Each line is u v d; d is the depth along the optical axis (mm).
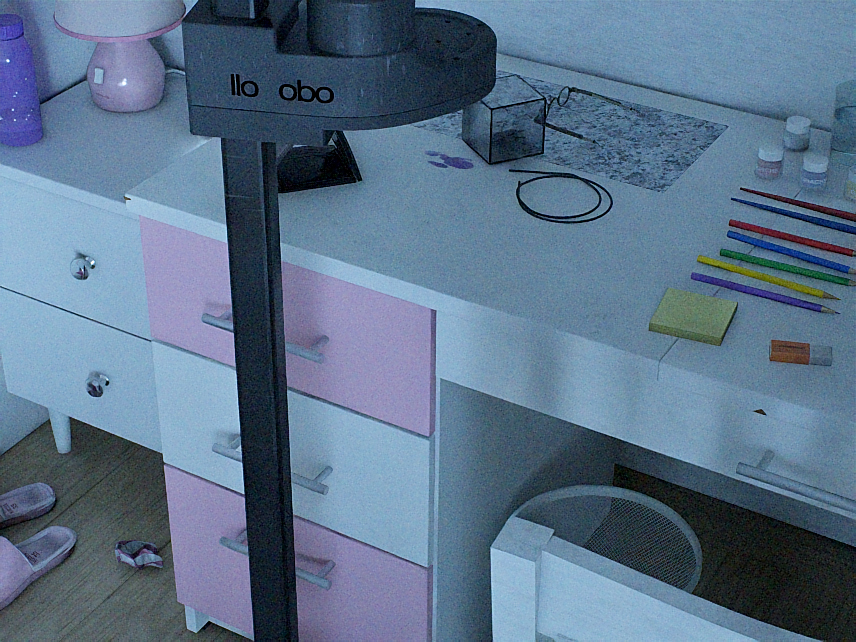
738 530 2467
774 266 1776
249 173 1305
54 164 2322
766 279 1752
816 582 2437
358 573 2042
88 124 2433
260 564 1534
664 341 1654
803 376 1603
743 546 2477
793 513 2412
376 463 1928
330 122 1248
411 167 1976
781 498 2410
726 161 1996
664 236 1837
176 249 1933
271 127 1259
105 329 2394
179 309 1981
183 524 2184
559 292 1733
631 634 1099
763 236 1840
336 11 1205
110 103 2456
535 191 1926
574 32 2218
